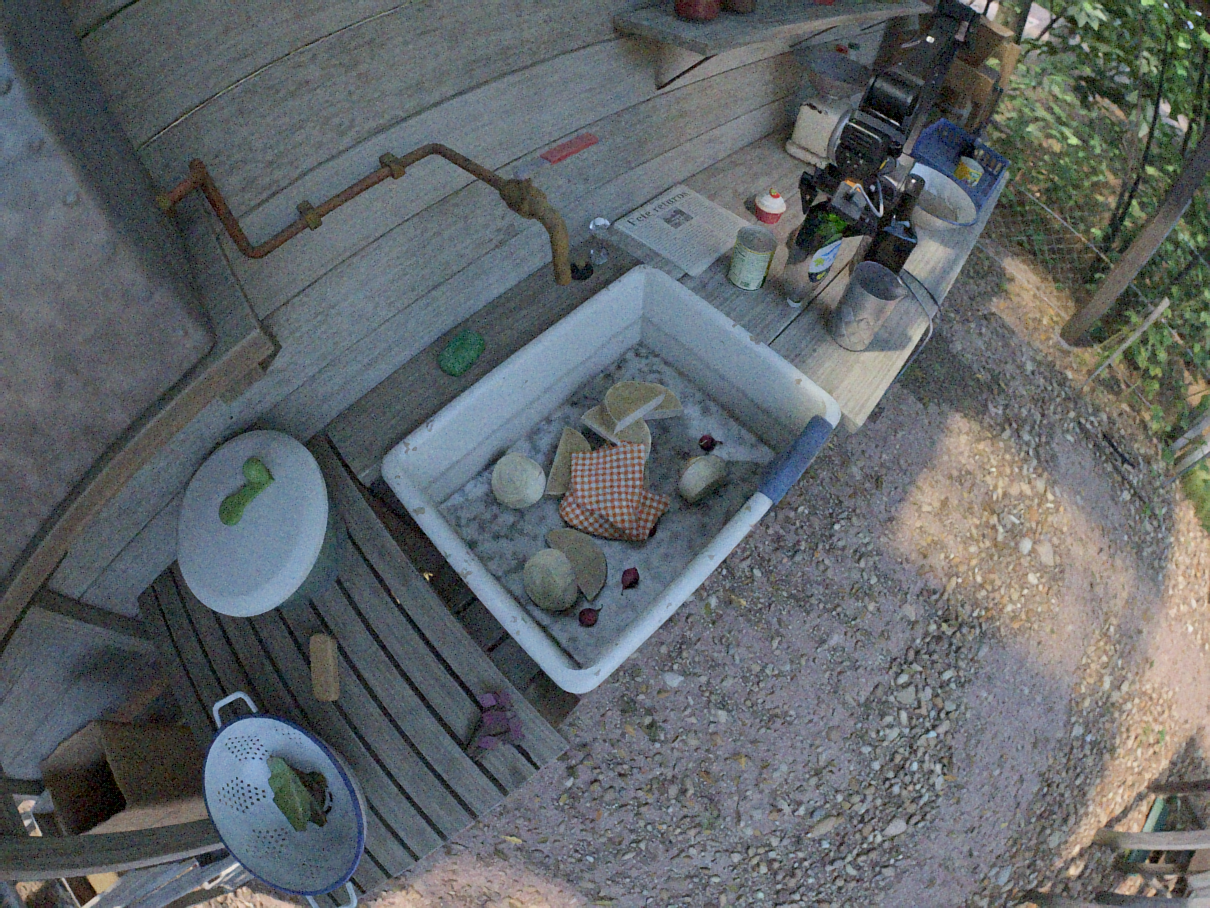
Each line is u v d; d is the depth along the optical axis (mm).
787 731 1225
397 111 517
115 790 461
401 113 523
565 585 753
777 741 1213
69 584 477
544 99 659
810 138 1063
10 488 175
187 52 285
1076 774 942
